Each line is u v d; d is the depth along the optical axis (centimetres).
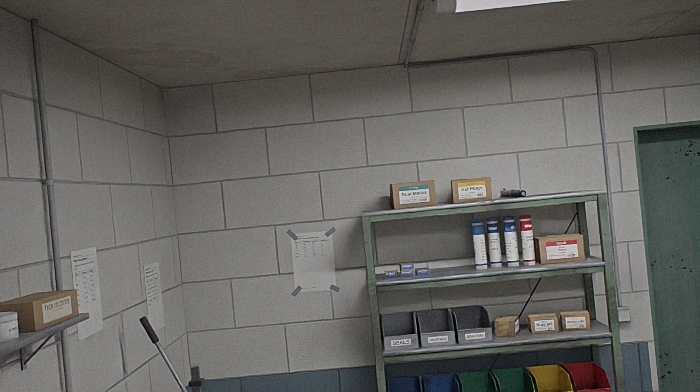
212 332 355.9
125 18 225.4
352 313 353.5
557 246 323.7
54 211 216.1
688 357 369.7
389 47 309.8
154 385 300.9
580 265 314.1
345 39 285.6
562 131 350.1
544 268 314.6
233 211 355.6
